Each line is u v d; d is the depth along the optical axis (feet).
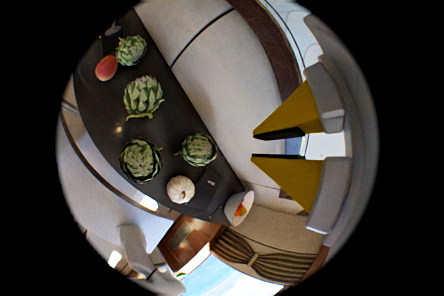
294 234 1.376
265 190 1.742
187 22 0.274
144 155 0.463
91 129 0.275
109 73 0.239
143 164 0.449
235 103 0.787
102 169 1.078
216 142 1.450
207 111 1.063
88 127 0.239
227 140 1.256
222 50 0.458
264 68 0.432
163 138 0.907
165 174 0.926
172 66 0.794
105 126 0.411
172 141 0.988
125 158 0.367
